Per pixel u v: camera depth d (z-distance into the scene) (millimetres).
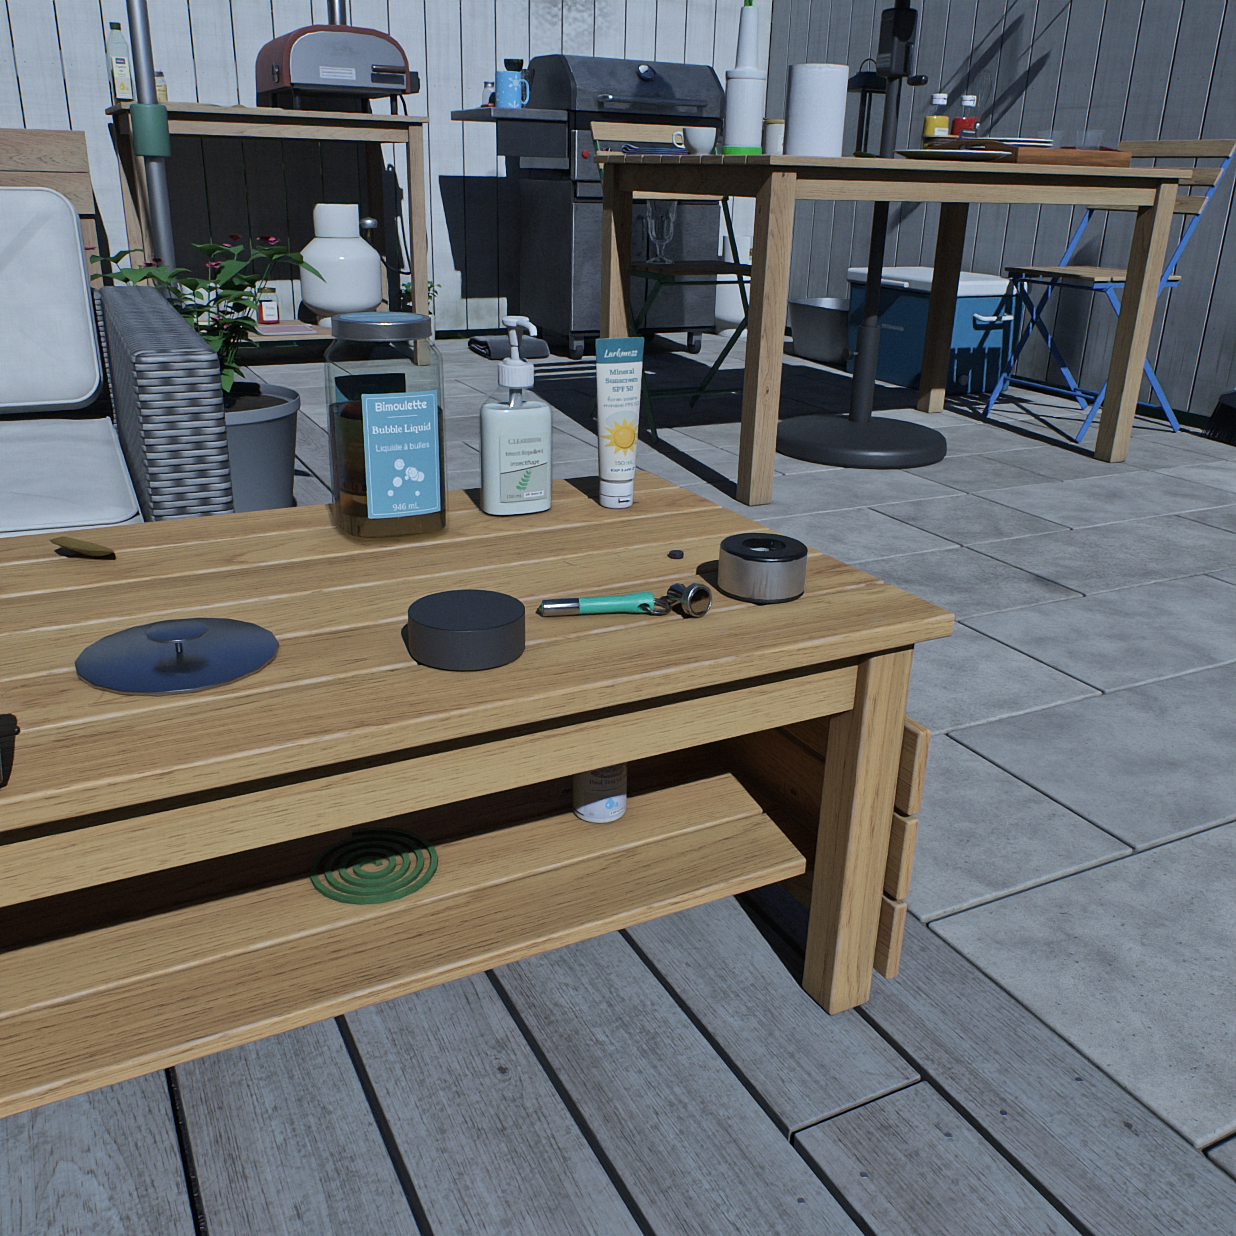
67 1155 852
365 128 3941
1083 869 1253
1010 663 1773
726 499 2631
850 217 4870
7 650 775
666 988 1060
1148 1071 962
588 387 3956
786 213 2366
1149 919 1162
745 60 2566
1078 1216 824
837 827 960
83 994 828
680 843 1032
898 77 2805
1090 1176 857
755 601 896
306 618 844
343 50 3867
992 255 4199
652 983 1049
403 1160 857
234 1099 907
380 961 868
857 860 958
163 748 652
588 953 1087
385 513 1001
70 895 936
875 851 966
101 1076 759
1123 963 1095
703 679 791
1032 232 4020
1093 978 1073
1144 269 2893
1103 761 1477
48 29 3963
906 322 4054
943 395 3667
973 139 2870
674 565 980
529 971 1061
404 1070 940
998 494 2733
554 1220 810
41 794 604
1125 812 1358
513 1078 935
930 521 2502
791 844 1035
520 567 965
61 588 891
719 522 1105
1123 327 2972
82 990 829
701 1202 827
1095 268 3485
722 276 5181
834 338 4527
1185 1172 863
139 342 1191
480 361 4433
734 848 1026
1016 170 2576
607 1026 995
